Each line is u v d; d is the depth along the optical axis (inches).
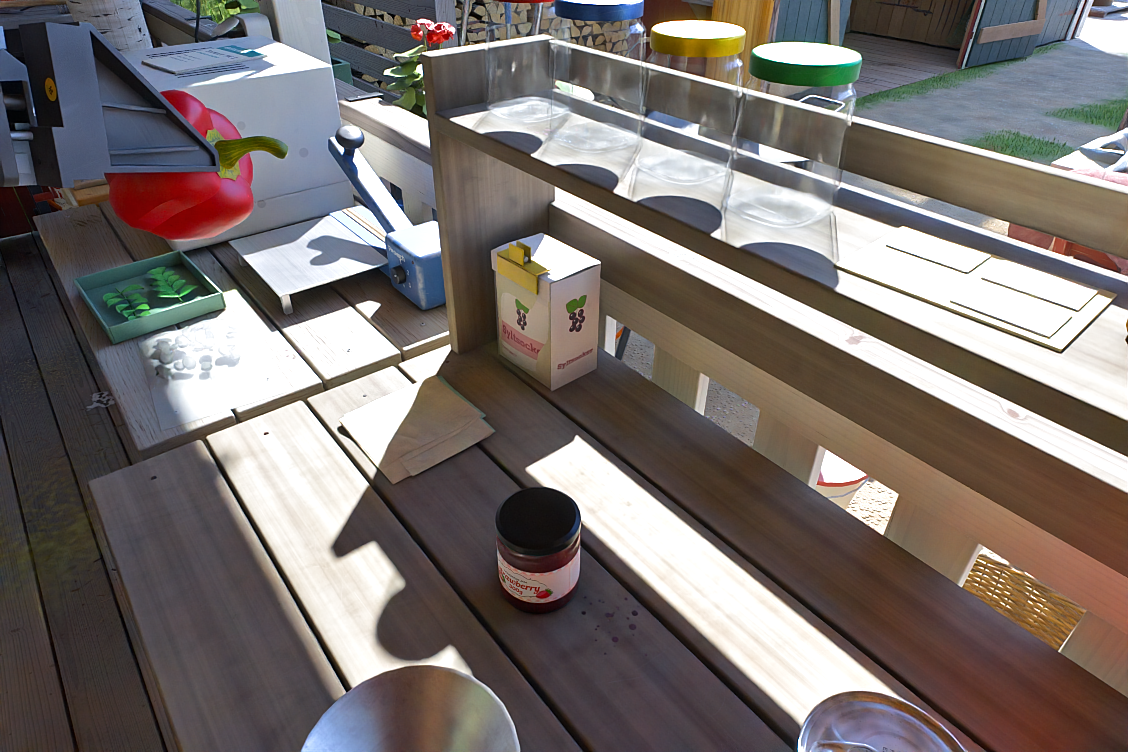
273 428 29.69
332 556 24.20
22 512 67.30
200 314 36.86
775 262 17.09
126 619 56.86
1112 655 20.85
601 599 22.78
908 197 128.69
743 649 21.33
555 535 20.81
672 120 68.07
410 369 33.15
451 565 23.89
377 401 30.27
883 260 16.98
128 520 25.53
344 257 39.47
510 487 26.88
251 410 30.89
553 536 20.78
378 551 24.38
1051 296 15.46
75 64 12.75
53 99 12.71
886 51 227.95
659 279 28.79
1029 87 191.88
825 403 24.32
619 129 25.61
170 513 25.80
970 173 18.02
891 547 24.51
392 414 29.87
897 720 15.09
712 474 27.45
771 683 20.45
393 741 17.68
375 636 21.69
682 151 23.65
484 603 22.66
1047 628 52.48
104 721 50.10
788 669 20.80
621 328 84.51
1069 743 19.05
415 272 35.73
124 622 60.52
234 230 43.45
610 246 30.52
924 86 192.76
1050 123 165.30
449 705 17.84
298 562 23.99
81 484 69.23
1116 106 176.86
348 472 27.54
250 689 20.30
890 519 25.48
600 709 19.82
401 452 28.01
